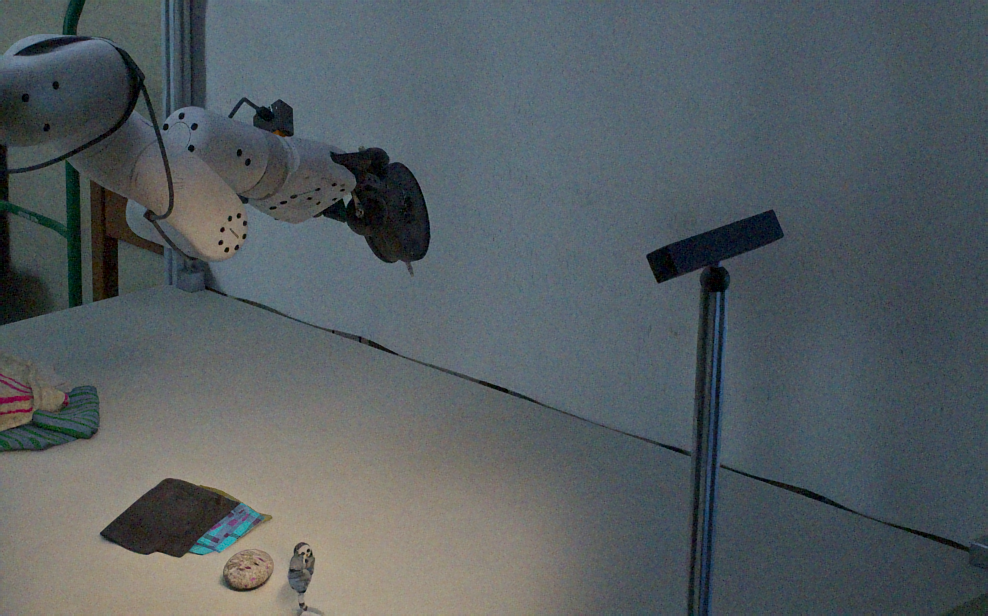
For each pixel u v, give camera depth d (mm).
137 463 3108
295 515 2966
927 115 2833
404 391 3370
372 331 3555
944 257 2859
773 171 3000
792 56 2950
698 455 2439
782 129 2980
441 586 2788
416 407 3314
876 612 2746
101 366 3437
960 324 2863
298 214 2946
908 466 2949
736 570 2844
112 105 2536
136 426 3227
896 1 2828
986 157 2789
